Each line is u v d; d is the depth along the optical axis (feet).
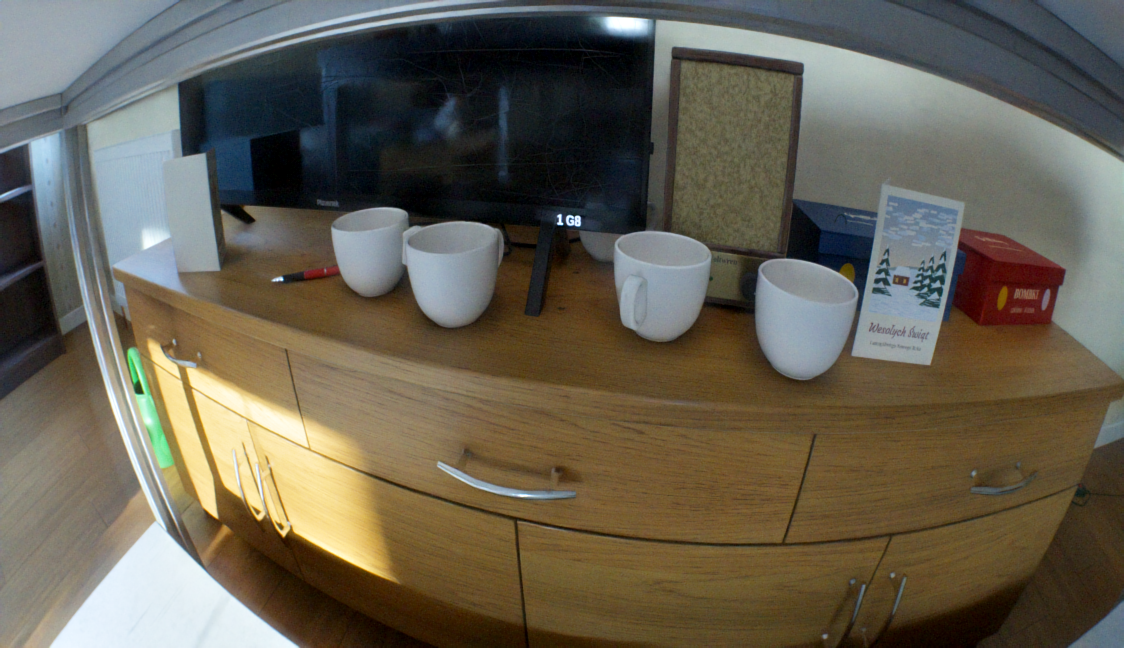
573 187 1.624
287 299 1.403
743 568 1.279
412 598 1.583
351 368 1.218
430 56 1.562
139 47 0.555
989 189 2.162
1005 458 1.057
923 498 1.134
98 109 0.630
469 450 1.275
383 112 1.643
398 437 1.318
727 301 1.561
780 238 1.460
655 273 1.213
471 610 1.530
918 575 1.230
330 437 1.385
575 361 1.228
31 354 1.995
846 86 2.198
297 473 1.495
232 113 1.747
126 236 3.047
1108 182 1.861
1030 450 1.034
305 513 1.568
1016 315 1.412
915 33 0.411
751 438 1.142
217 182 1.698
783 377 1.174
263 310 1.302
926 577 1.231
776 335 1.118
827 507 1.178
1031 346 1.238
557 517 1.305
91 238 0.896
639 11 0.533
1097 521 1.693
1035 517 1.108
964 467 1.085
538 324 1.411
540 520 1.319
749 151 1.424
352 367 1.213
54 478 1.358
